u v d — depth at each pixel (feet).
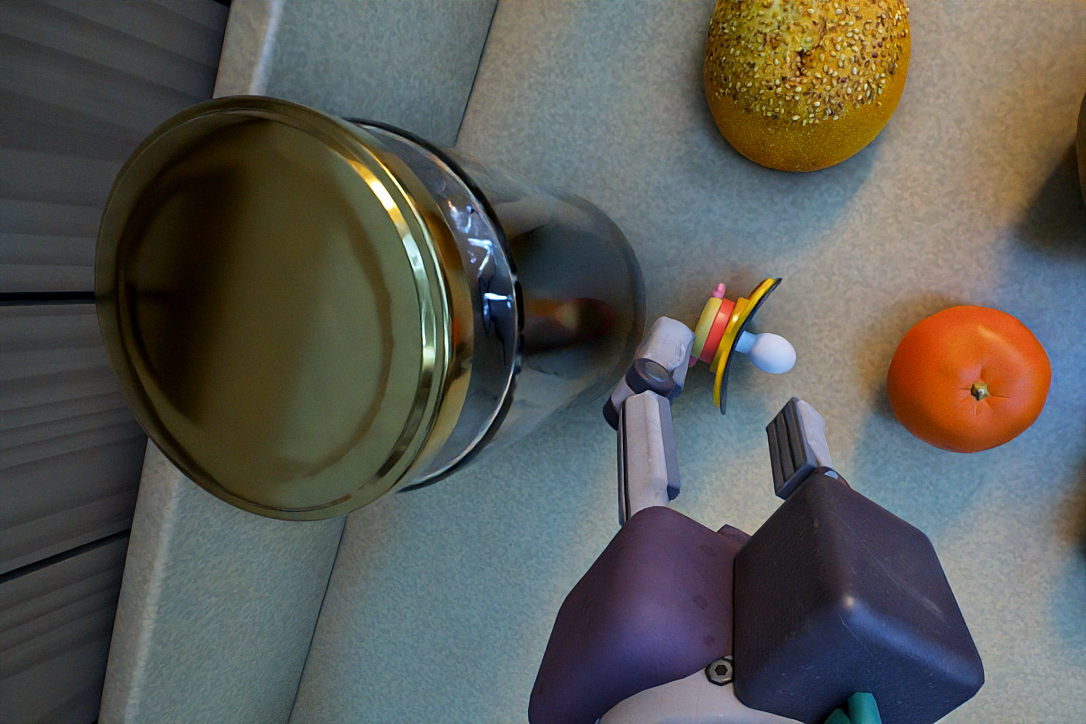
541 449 0.854
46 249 0.483
